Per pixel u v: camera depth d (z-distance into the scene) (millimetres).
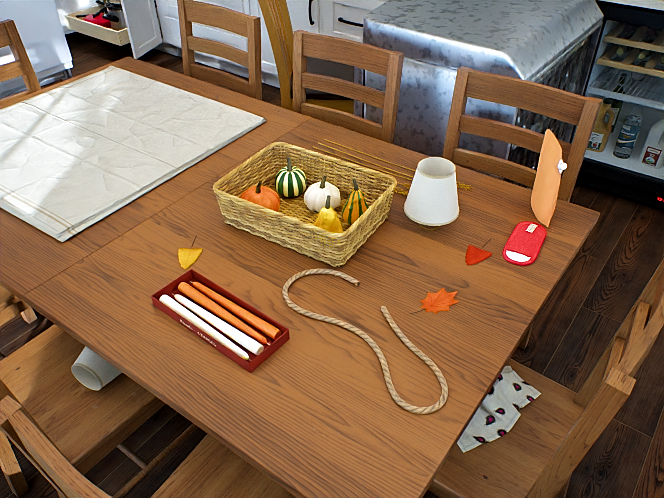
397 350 1132
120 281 1295
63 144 1755
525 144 1710
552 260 1334
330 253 1288
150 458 1800
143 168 1643
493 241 1389
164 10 4022
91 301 1247
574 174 1642
